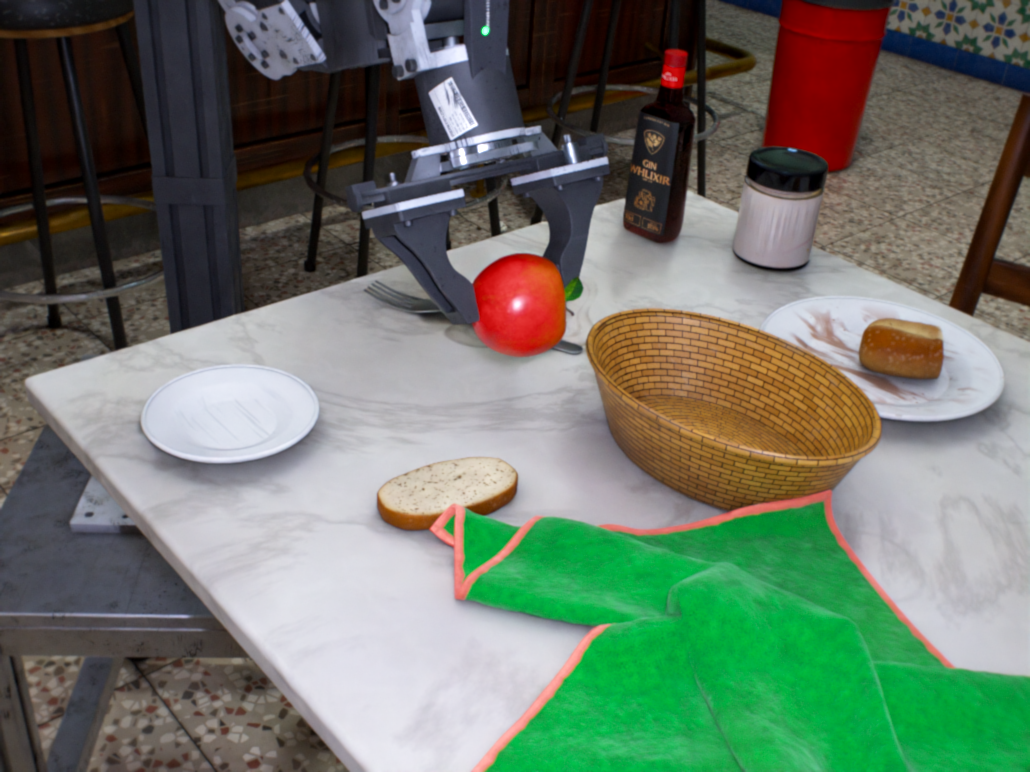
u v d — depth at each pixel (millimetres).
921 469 818
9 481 1933
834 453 786
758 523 743
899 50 4496
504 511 750
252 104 2693
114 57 2431
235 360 889
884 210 3156
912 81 4209
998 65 4215
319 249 2747
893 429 860
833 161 3352
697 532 739
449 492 741
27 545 1096
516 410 852
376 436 814
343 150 2725
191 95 977
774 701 607
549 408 857
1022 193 3324
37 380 849
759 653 625
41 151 2417
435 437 817
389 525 732
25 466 1199
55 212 2341
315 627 652
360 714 600
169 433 779
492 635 654
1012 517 777
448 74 643
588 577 682
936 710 613
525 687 623
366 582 685
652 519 752
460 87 644
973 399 872
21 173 2410
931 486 802
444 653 640
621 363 855
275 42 795
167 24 946
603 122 3496
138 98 2005
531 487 774
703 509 764
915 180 3362
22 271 2500
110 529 1116
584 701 613
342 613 662
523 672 632
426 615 665
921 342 892
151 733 1506
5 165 2381
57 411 818
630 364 860
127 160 2551
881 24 3169
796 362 824
